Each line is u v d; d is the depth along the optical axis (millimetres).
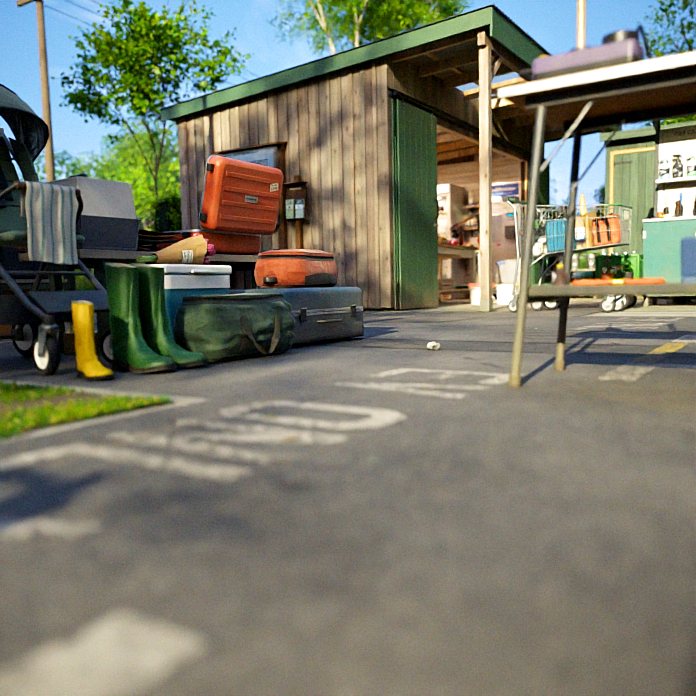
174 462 1097
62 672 499
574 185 2044
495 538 742
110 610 596
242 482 979
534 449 1134
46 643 543
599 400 1584
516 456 1090
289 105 7789
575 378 1952
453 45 6820
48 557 719
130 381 2108
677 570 652
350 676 486
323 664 503
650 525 772
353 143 7368
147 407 1635
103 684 482
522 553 700
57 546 749
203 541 753
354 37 16571
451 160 12311
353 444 1198
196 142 8607
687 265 1766
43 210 2422
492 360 2455
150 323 2460
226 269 3012
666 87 1599
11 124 2820
